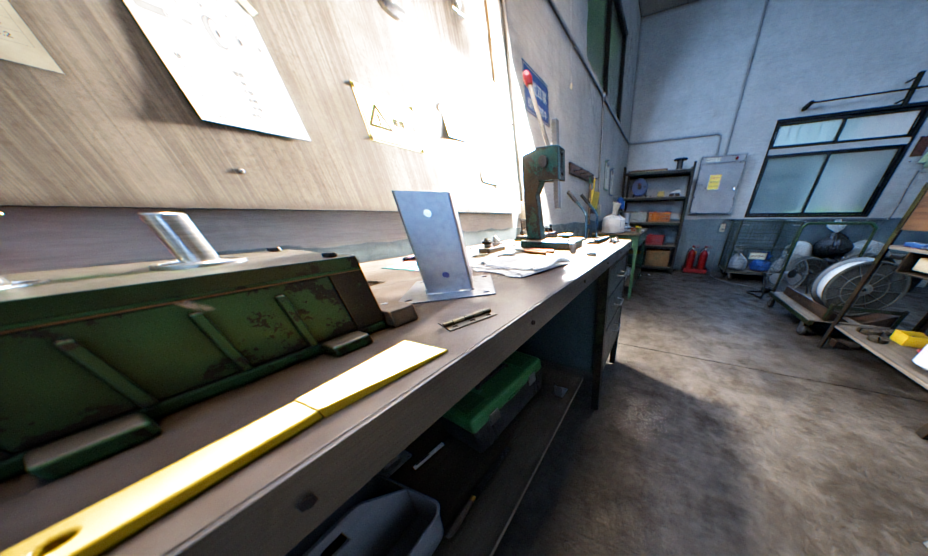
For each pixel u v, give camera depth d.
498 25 0.913
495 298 0.356
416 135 0.704
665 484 0.868
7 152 0.279
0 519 0.097
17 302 0.107
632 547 0.704
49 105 0.294
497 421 0.787
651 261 4.041
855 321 1.754
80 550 0.083
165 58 0.351
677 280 3.583
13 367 0.109
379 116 0.611
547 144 0.817
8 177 0.282
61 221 0.322
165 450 0.126
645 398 1.277
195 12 0.367
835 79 2.675
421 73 0.687
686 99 3.219
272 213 0.493
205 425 0.141
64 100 0.300
